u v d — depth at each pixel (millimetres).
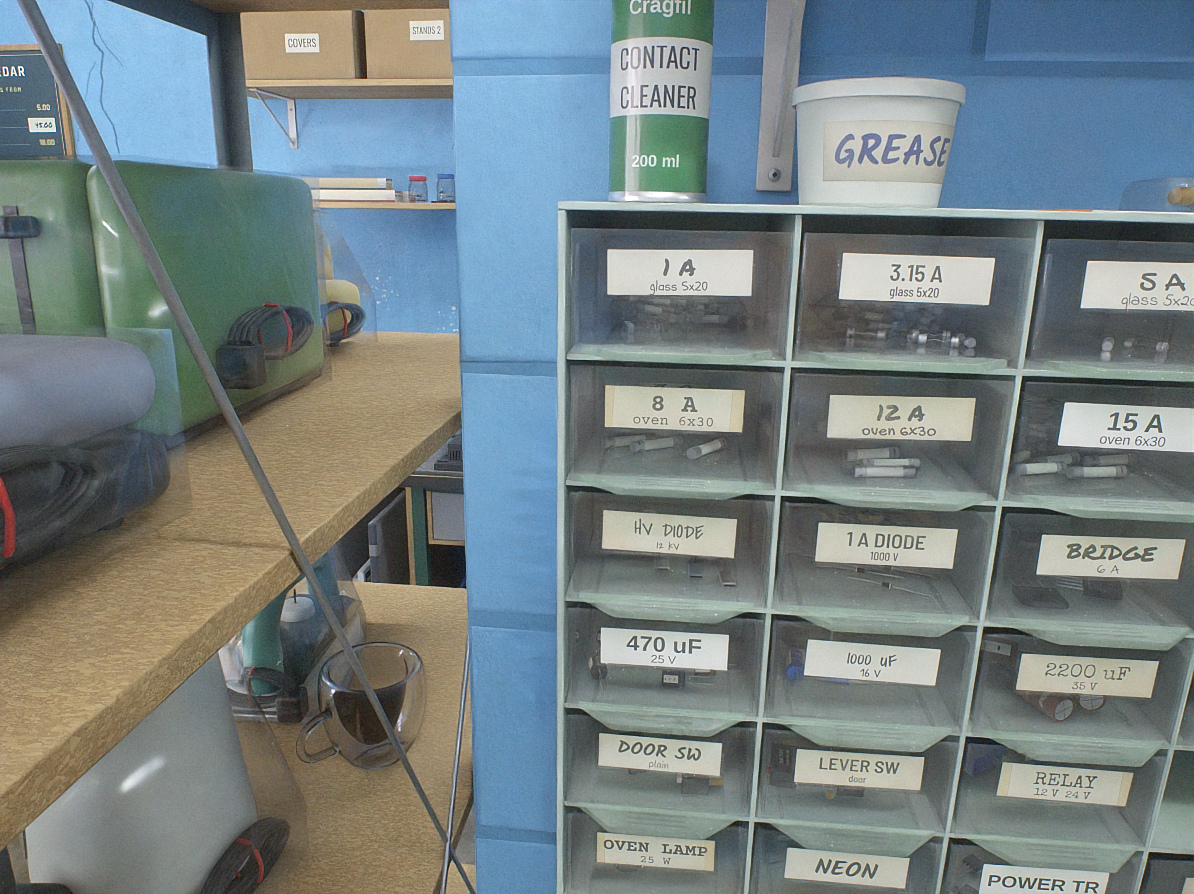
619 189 432
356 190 2511
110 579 331
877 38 506
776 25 504
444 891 616
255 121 2703
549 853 694
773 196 537
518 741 668
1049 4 492
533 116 540
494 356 585
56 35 2697
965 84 508
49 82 2726
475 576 633
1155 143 505
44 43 207
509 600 636
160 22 2651
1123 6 488
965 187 523
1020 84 504
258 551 362
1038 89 504
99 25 2674
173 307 267
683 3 401
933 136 393
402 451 516
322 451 513
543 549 622
